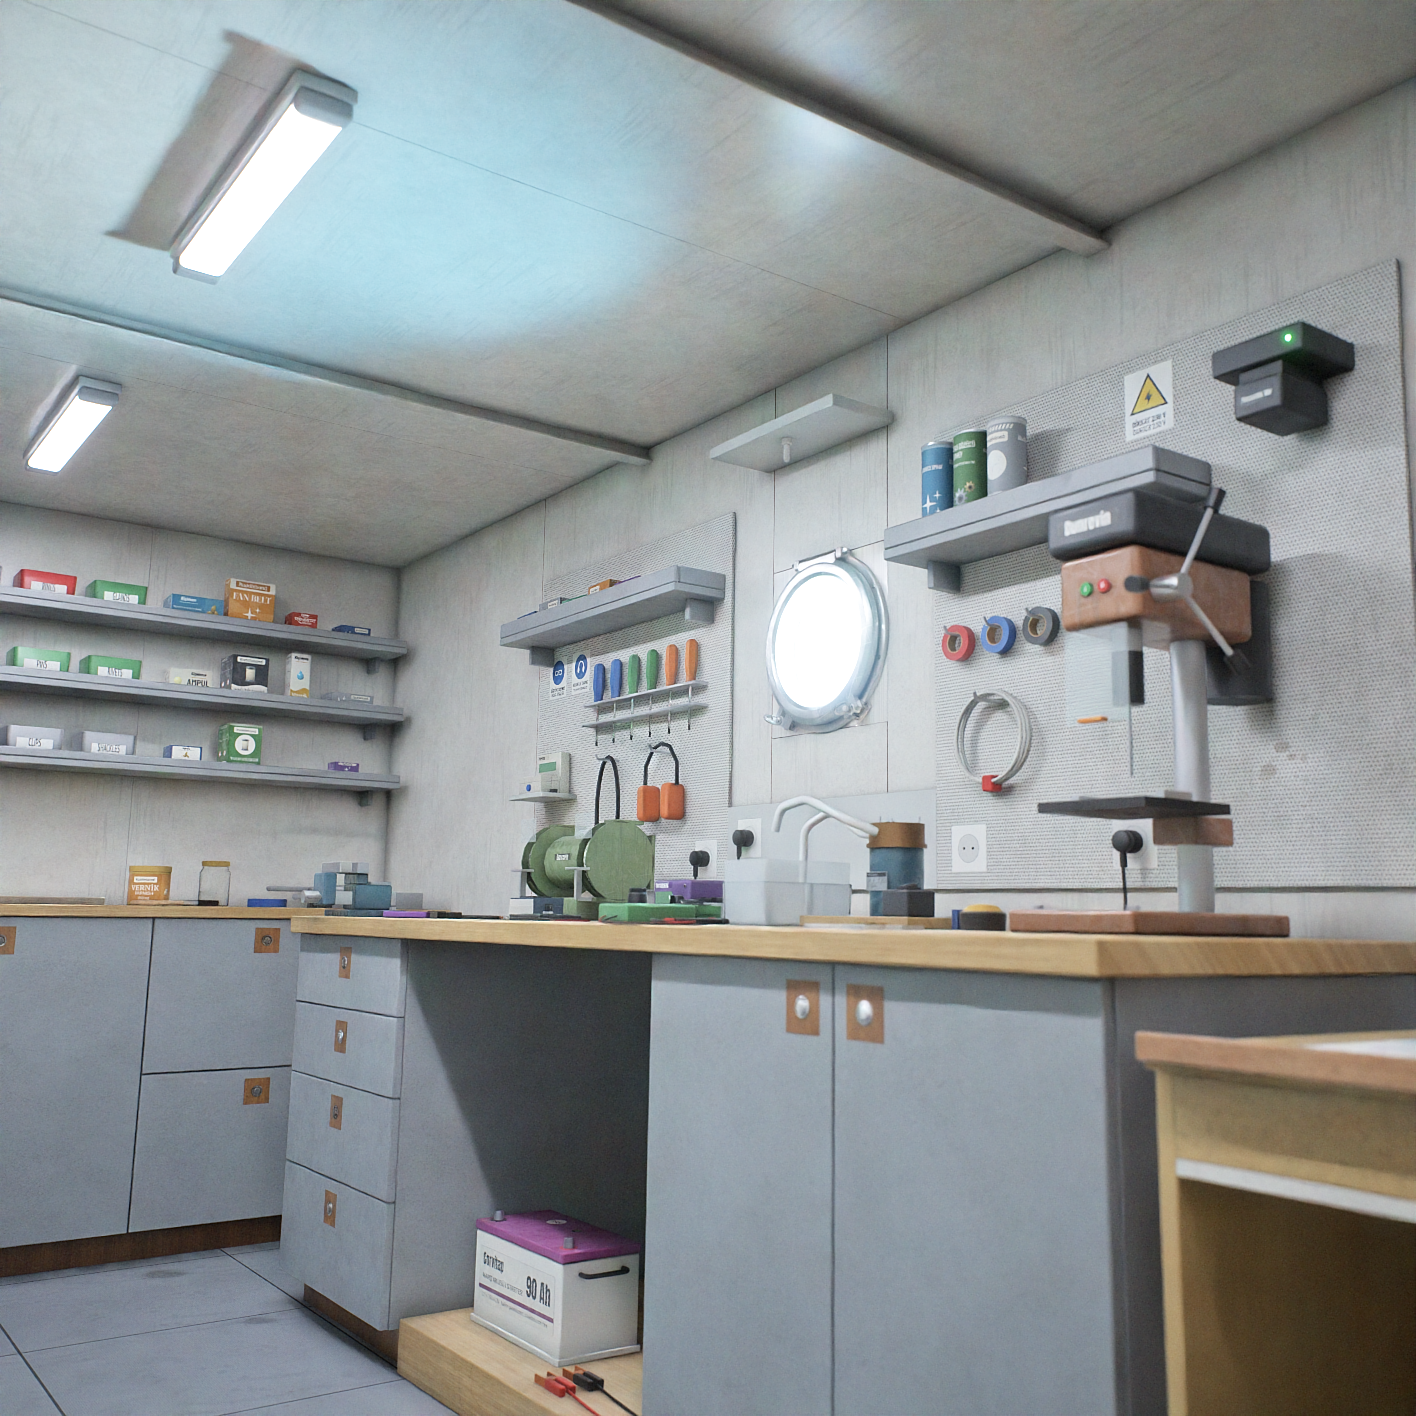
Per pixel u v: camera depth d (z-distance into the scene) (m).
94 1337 2.955
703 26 1.830
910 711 2.607
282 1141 3.784
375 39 1.872
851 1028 1.710
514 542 4.039
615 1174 3.076
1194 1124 1.310
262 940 3.808
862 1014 1.689
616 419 3.269
